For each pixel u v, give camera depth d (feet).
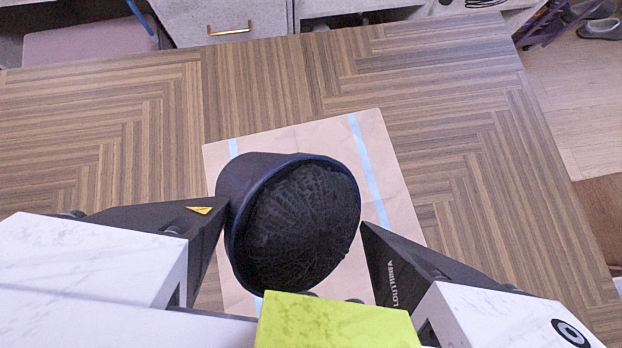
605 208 2.876
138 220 0.252
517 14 3.305
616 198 2.765
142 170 1.324
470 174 1.310
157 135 1.372
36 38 2.536
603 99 4.070
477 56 1.487
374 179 1.303
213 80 1.455
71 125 1.389
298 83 1.448
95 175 1.318
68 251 0.187
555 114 4.009
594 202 2.974
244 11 2.315
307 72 1.465
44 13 3.162
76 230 0.205
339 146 1.349
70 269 0.175
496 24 1.543
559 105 4.047
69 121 1.395
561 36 4.374
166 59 1.492
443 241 1.228
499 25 1.541
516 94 1.424
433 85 1.440
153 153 1.347
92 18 3.524
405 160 1.331
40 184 1.307
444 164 1.324
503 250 1.216
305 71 1.467
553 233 1.235
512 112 1.396
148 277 0.182
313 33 1.533
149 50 2.502
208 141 1.362
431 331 0.242
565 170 1.313
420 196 1.283
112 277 0.176
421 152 1.341
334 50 1.502
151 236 0.216
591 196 2.995
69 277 0.170
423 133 1.368
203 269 0.312
